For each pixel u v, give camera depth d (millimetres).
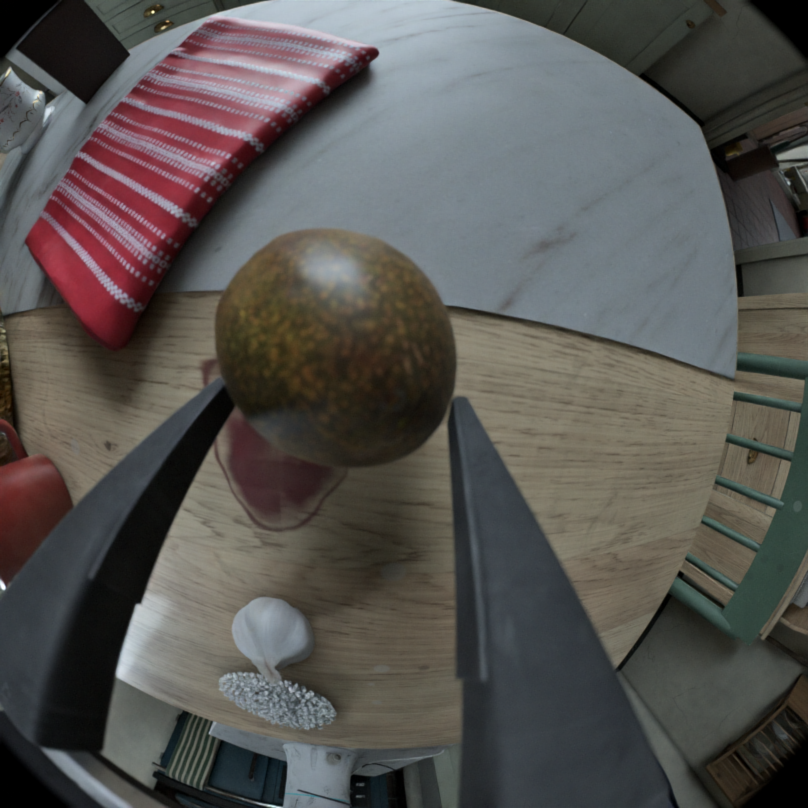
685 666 708
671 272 139
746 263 751
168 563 141
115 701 510
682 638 836
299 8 83
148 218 98
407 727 189
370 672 167
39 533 85
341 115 111
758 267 677
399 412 64
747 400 240
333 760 261
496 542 53
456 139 118
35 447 117
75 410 120
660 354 148
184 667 158
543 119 118
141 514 51
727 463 707
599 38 347
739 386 678
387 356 59
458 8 93
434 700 181
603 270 135
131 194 94
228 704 170
